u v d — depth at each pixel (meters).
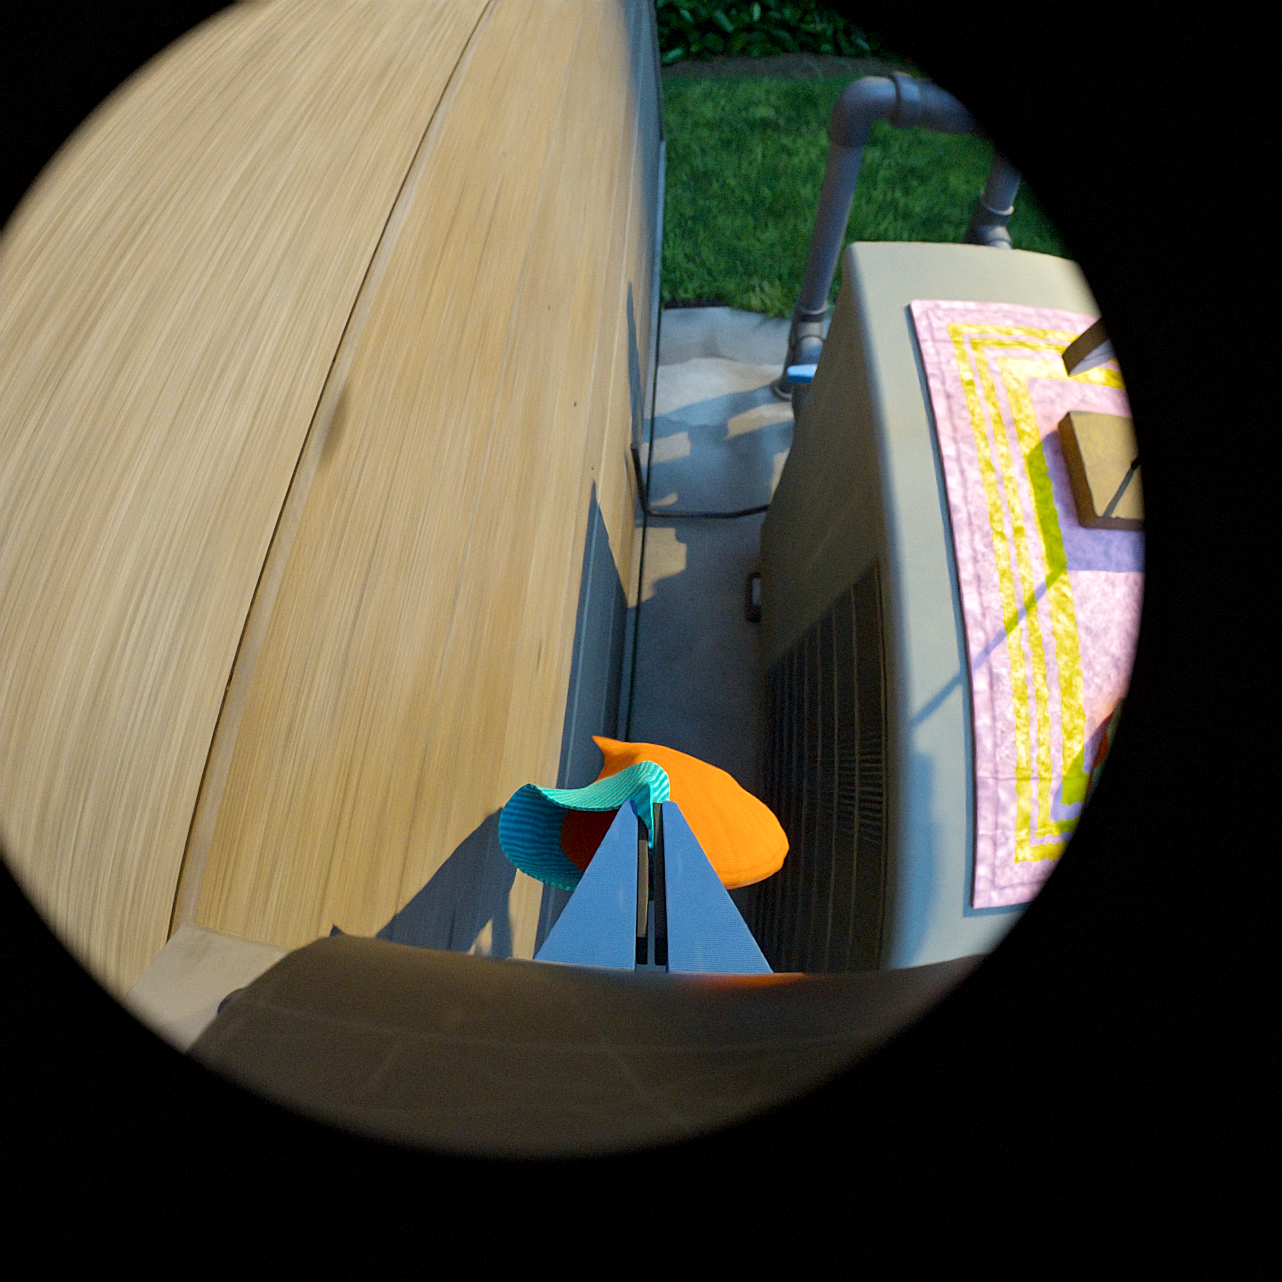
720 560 1.096
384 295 0.184
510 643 0.344
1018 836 0.260
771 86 1.646
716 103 1.698
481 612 0.291
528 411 0.358
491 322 0.284
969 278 0.405
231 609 0.128
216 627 0.123
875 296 0.420
